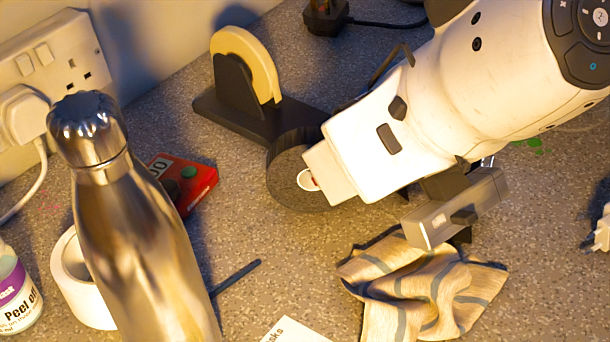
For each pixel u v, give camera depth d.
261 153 0.802
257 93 0.808
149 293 0.514
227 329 0.638
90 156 0.447
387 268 0.640
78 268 0.686
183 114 0.872
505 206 0.698
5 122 0.738
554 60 0.405
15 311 0.649
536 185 0.712
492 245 0.666
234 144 0.819
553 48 0.403
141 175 0.481
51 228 0.760
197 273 0.551
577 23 0.405
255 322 0.640
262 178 0.772
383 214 0.712
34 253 0.737
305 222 0.718
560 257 0.646
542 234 0.668
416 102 0.500
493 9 0.434
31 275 0.716
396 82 0.519
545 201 0.696
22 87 0.744
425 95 0.494
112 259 0.491
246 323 0.640
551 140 0.755
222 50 0.805
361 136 0.511
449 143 0.501
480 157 0.517
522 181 0.719
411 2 0.969
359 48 0.923
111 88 0.880
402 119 0.514
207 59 0.951
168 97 0.901
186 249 0.527
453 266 0.608
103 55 0.813
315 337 0.620
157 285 0.512
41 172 0.793
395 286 0.616
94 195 0.468
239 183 0.772
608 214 0.626
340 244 0.691
